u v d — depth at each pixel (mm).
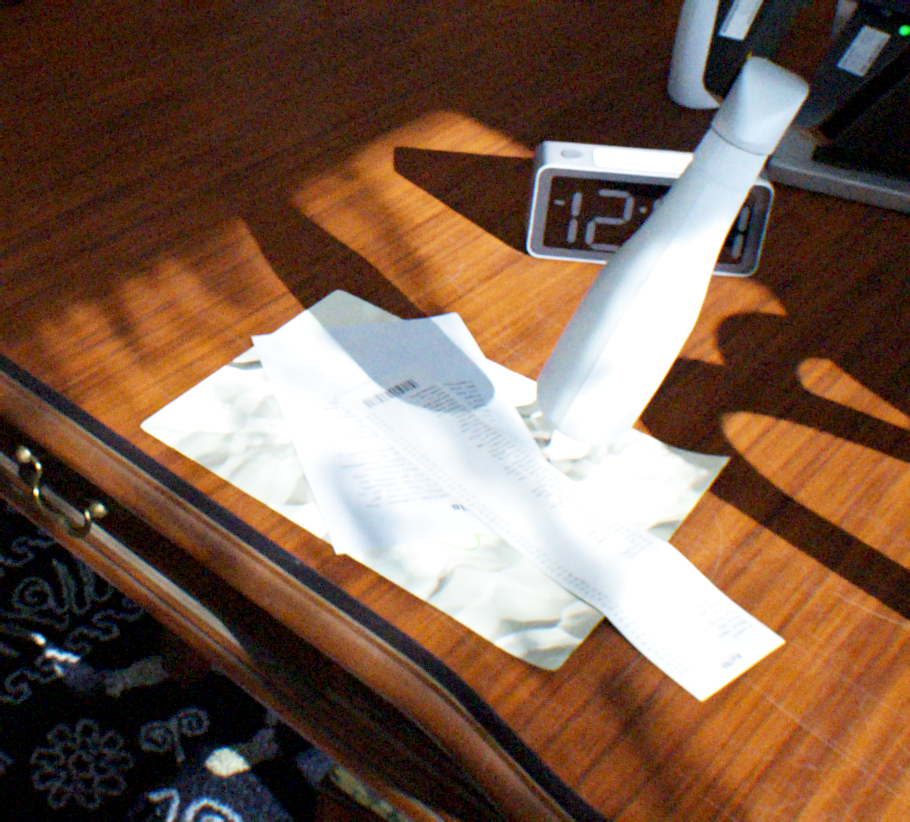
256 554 851
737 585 812
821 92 752
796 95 745
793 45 1448
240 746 1634
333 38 1454
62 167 1221
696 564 825
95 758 1618
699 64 1300
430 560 826
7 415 981
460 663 762
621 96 1346
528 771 719
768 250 1116
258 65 1398
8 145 1254
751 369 985
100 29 1469
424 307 1046
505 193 1189
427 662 771
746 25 794
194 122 1294
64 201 1172
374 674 785
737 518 858
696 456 898
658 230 783
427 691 770
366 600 800
